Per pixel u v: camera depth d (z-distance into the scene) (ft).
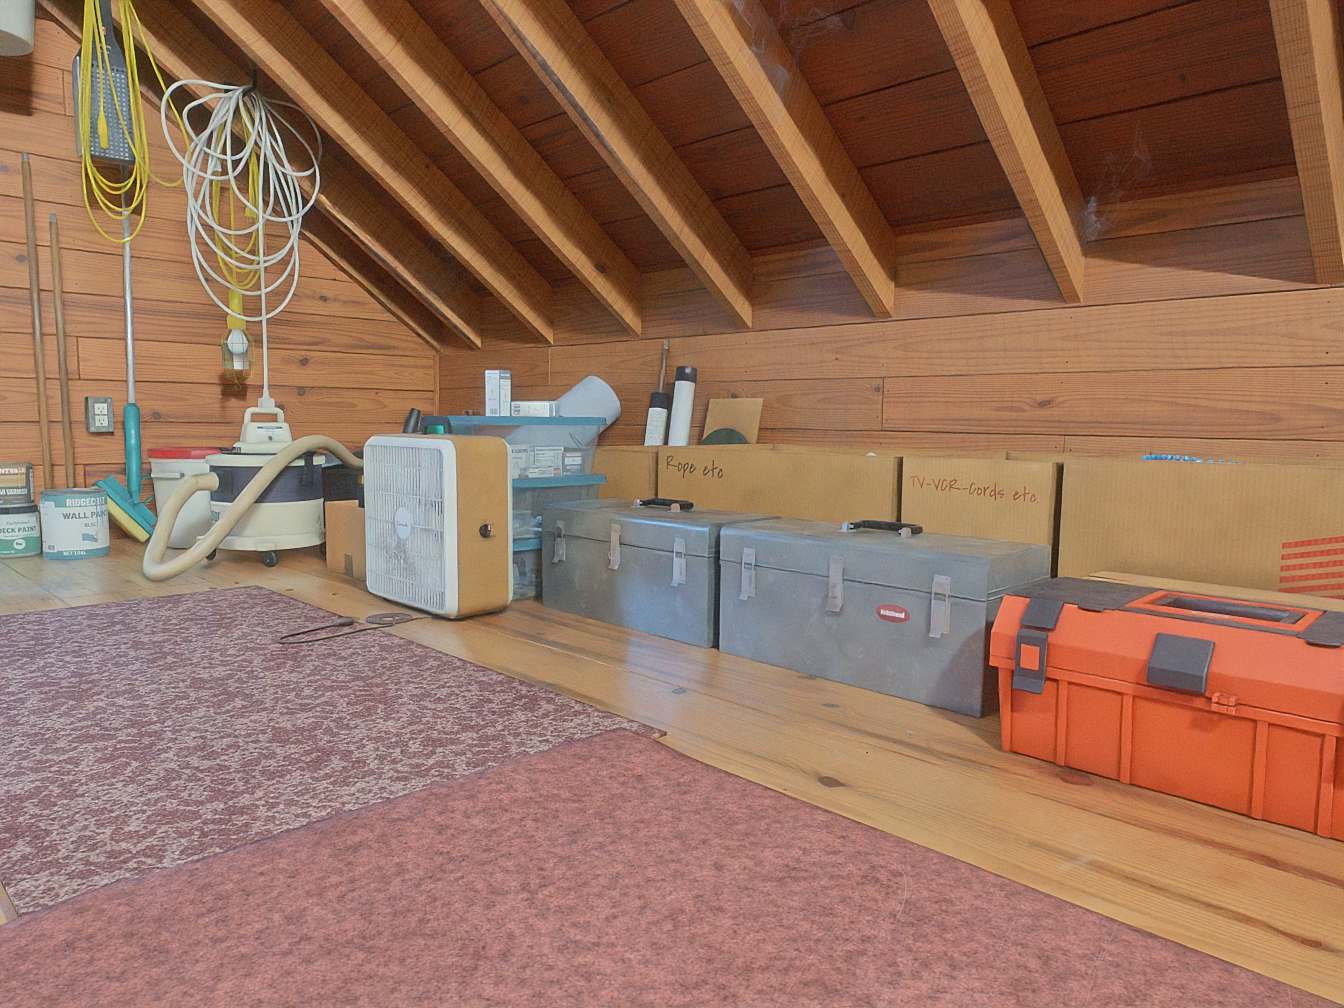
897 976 2.282
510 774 3.482
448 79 7.846
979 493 5.331
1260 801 3.216
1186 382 6.021
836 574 4.826
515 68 7.680
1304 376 5.560
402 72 7.543
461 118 7.965
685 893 2.668
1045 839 3.082
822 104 6.615
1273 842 3.077
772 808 3.256
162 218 10.089
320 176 10.180
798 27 6.140
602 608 6.240
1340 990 2.278
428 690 4.600
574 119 7.086
